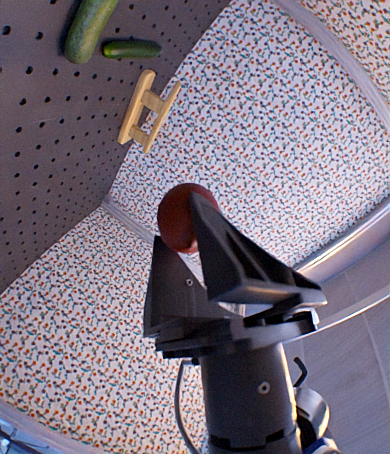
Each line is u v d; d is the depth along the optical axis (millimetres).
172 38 353
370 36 208
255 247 118
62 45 163
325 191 633
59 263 604
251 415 62
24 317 415
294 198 687
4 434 871
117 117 470
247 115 568
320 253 760
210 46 458
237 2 346
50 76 190
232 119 588
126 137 579
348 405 656
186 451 393
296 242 792
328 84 427
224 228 118
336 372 898
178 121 635
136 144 721
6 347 325
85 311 565
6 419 188
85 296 599
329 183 611
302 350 1270
